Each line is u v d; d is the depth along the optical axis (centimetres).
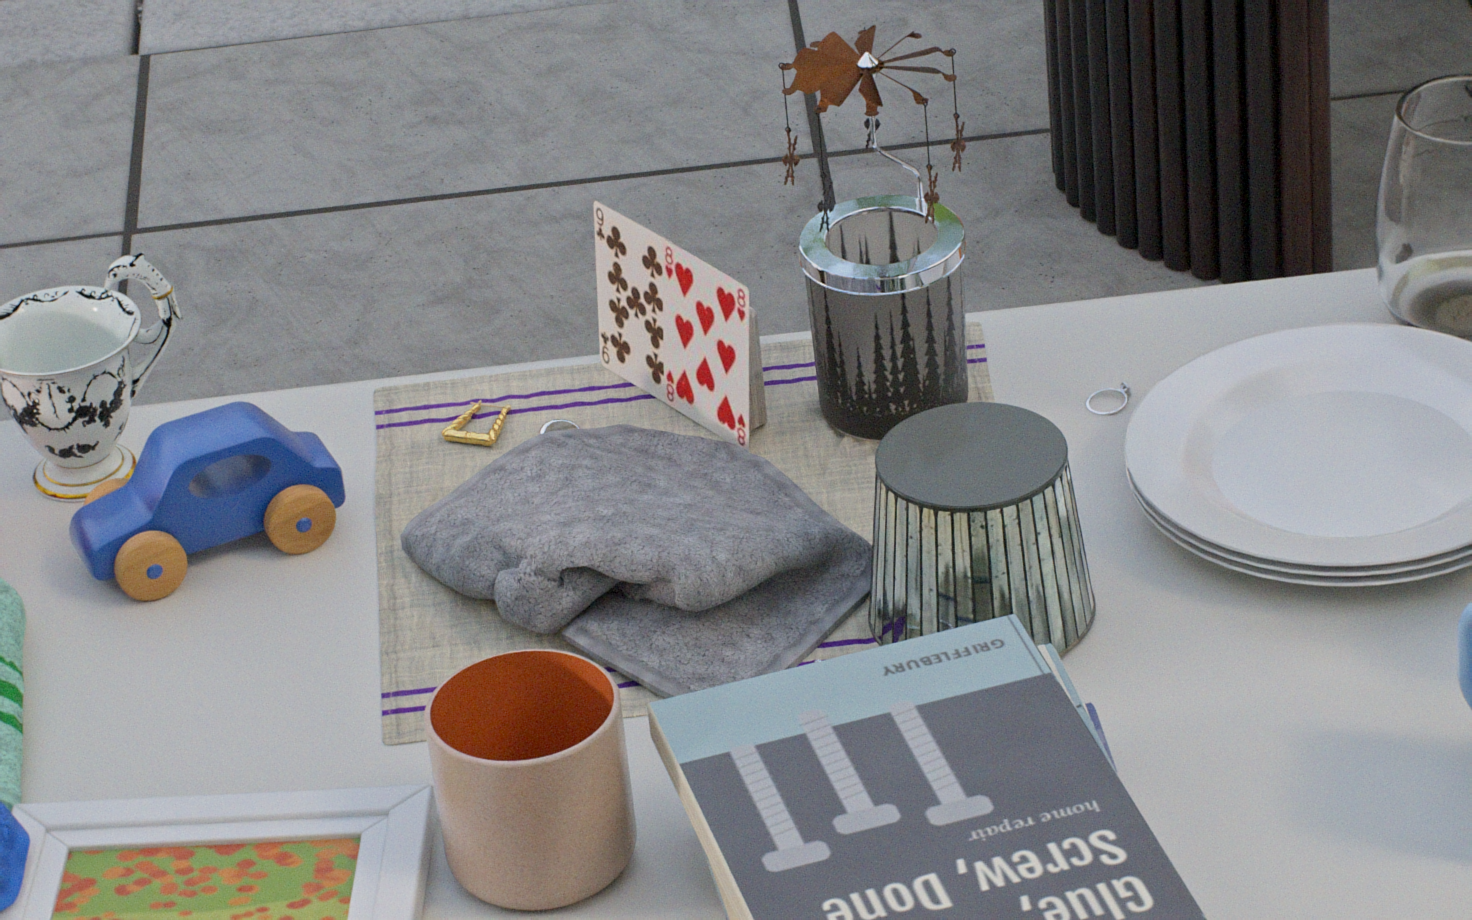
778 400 210.2
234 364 361.4
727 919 173.7
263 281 372.4
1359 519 195.0
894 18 402.9
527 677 181.6
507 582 193.5
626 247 209.0
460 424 210.1
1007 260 364.9
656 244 206.9
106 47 411.5
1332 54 389.9
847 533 196.4
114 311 207.9
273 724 191.7
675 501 198.0
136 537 199.2
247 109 399.1
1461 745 183.2
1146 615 193.0
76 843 183.4
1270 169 350.2
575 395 212.2
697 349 206.8
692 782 173.7
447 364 358.5
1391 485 197.0
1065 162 369.3
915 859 168.4
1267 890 176.3
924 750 174.1
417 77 401.4
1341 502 196.3
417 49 406.1
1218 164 352.2
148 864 182.3
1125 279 360.7
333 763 189.0
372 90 400.1
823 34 401.5
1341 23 394.7
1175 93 351.7
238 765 189.4
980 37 398.4
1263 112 347.3
